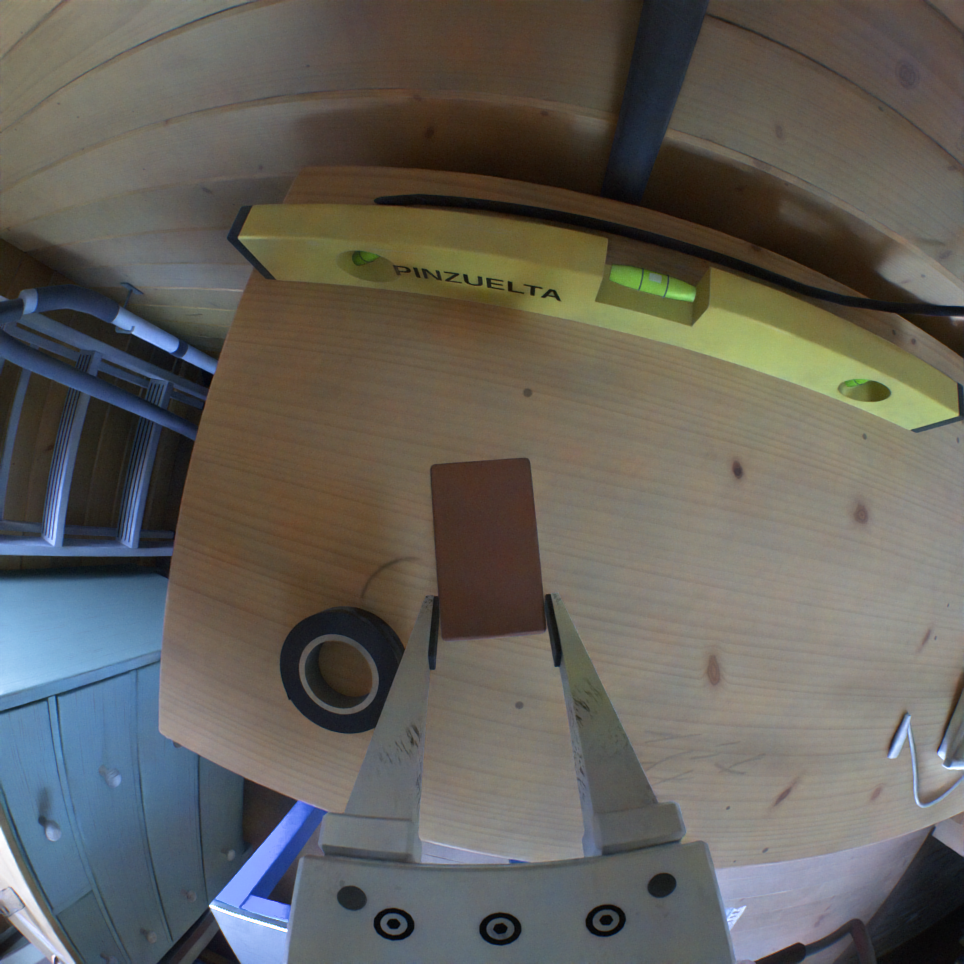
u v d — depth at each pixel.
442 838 0.226
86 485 0.814
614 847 0.090
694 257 0.244
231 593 0.243
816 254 0.271
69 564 0.781
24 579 0.593
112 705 0.500
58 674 0.405
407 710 0.135
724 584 0.229
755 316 0.187
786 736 0.219
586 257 0.193
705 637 0.228
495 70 0.202
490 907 0.071
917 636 0.216
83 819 0.386
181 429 0.868
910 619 0.218
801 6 0.086
